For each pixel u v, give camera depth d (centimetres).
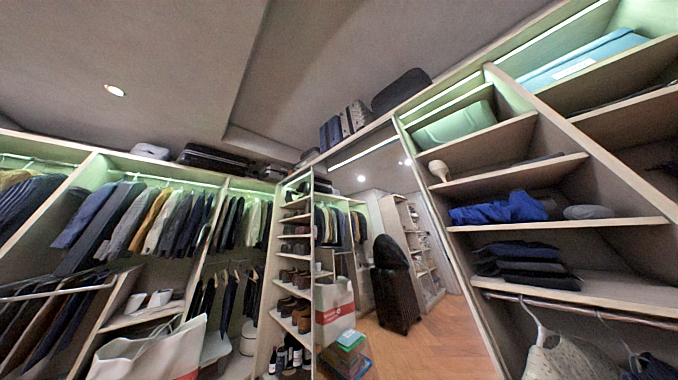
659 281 37.9
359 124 102.4
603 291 33.1
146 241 102.5
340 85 119.2
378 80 116.3
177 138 135.0
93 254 92.4
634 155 51.1
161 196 115.8
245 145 155.5
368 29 87.2
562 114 57.3
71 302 83.9
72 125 116.3
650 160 49.0
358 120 104.7
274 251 142.9
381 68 108.0
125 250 107.9
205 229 164.6
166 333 97.7
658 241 32.2
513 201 42.8
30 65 76.7
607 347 45.8
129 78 84.3
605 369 37.5
